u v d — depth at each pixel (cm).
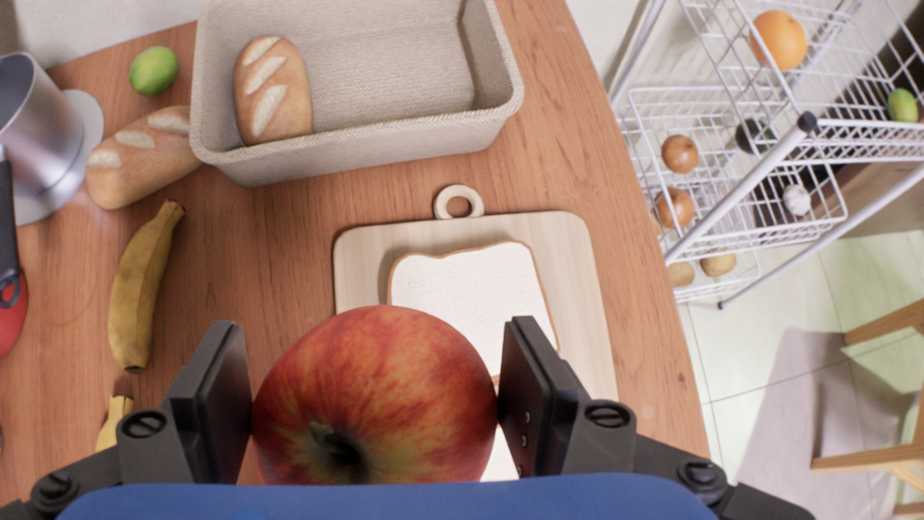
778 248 127.2
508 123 49.3
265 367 43.2
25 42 50.2
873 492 107.6
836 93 87.7
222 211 47.1
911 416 112.8
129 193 45.1
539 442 11.3
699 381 117.9
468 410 12.8
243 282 45.2
